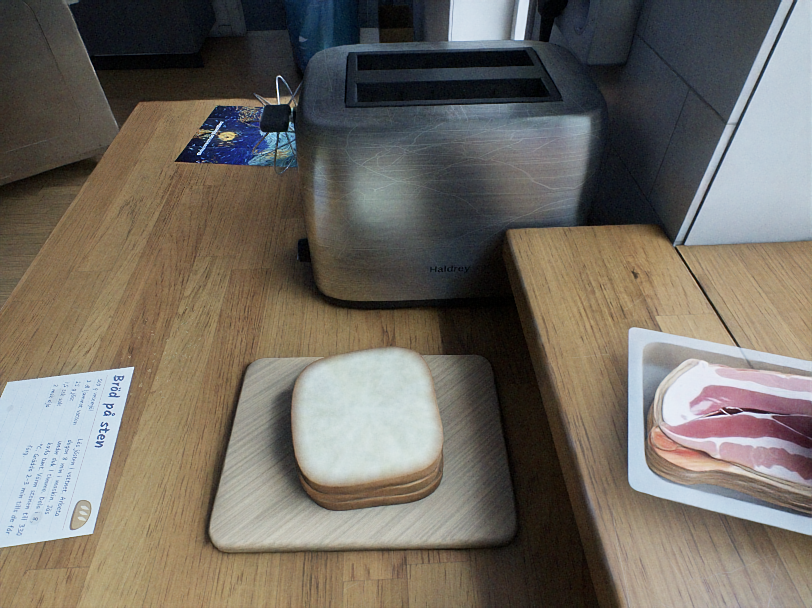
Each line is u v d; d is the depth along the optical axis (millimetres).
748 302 384
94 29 2974
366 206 432
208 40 3527
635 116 489
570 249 427
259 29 3665
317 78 443
